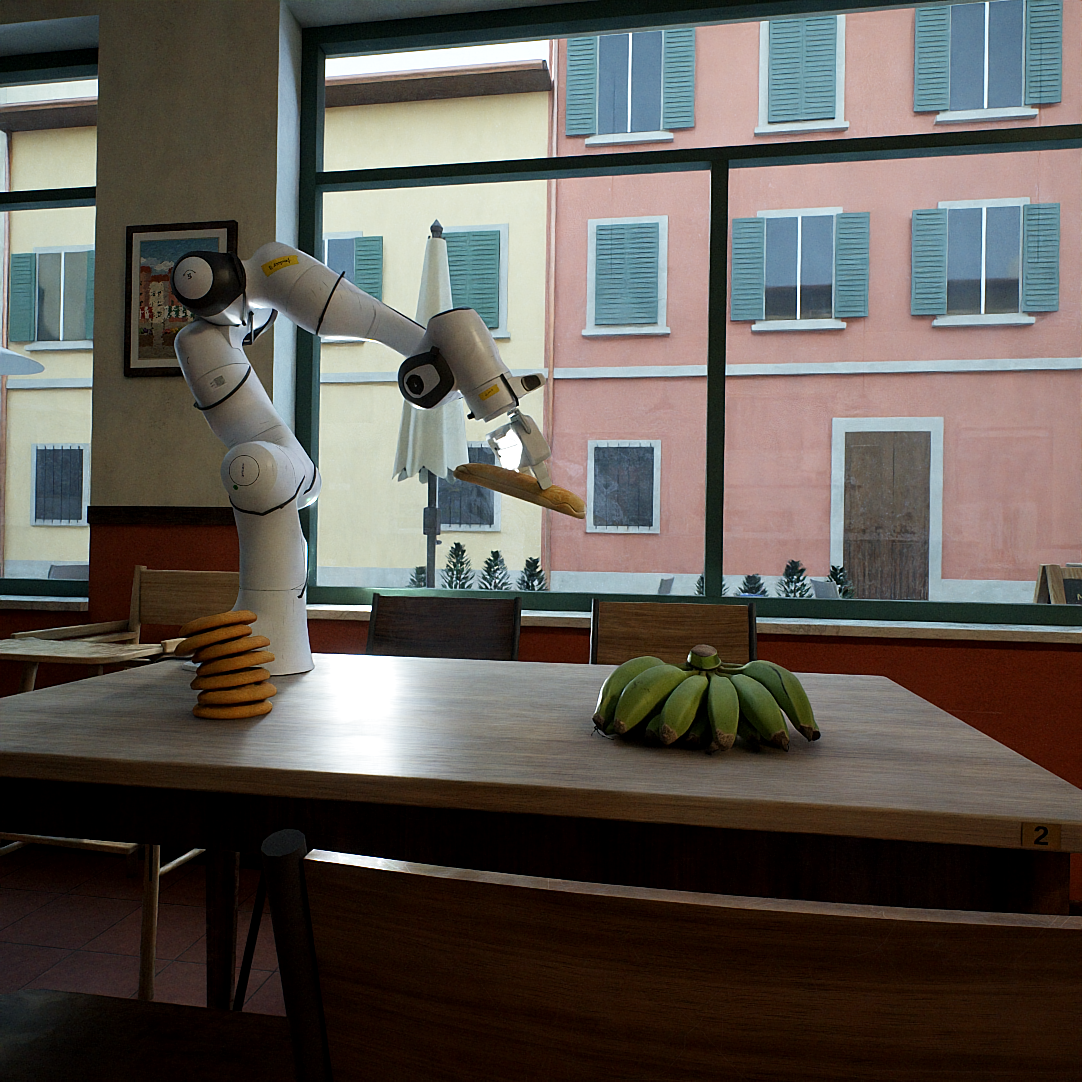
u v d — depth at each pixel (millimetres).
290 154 2360
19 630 2404
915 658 1996
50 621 2387
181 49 2330
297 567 1307
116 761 773
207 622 956
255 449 1215
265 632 1270
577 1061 313
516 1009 312
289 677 1254
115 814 832
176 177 2330
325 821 795
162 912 1998
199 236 2295
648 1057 306
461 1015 320
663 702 896
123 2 2362
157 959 1773
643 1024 302
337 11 2344
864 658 2015
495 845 767
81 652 1585
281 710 1006
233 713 952
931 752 847
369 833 787
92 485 2368
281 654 1278
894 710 1069
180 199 2328
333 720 954
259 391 1317
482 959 309
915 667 1995
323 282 1255
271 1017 823
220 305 1248
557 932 297
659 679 900
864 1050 290
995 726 1965
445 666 1393
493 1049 321
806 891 720
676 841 739
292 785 743
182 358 1296
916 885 705
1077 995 276
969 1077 290
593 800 698
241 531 1279
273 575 1279
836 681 1300
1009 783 737
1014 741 1958
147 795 826
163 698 1071
